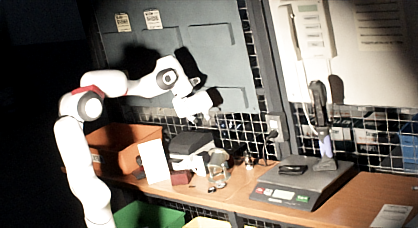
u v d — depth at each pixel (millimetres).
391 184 2017
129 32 2796
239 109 2535
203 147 2577
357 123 4216
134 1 2724
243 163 2513
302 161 2249
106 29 2951
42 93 7843
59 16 6868
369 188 2032
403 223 1755
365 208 1907
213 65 2539
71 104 2082
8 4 7617
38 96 7955
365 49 1989
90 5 3000
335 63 2101
